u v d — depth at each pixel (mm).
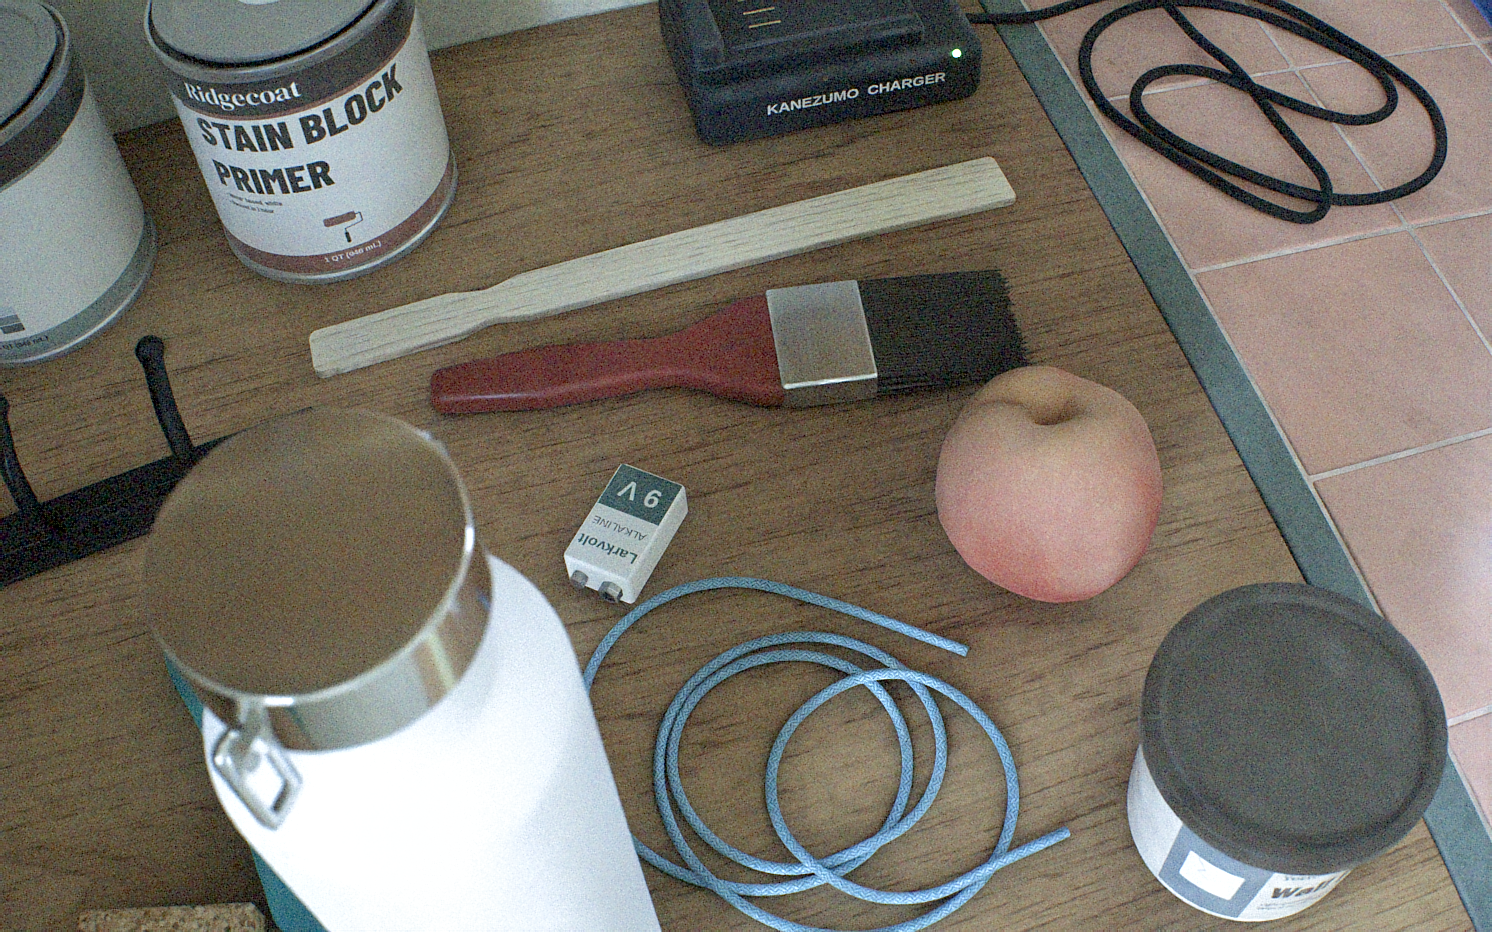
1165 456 582
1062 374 519
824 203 649
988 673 533
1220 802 430
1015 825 500
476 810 268
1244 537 562
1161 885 490
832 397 592
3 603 549
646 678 533
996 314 606
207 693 229
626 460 582
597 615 546
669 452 584
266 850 269
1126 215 650
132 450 588
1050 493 486
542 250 642
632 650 539
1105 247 641
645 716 525
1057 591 511
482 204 658
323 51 538
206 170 595
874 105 674
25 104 619
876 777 512
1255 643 458
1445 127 680
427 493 245
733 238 639
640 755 517
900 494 573
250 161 573
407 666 231
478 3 704
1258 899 459
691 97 663
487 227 650
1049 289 628
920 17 671
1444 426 590
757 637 541
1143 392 599
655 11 729
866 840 493
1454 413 594
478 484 577
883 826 499
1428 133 684
